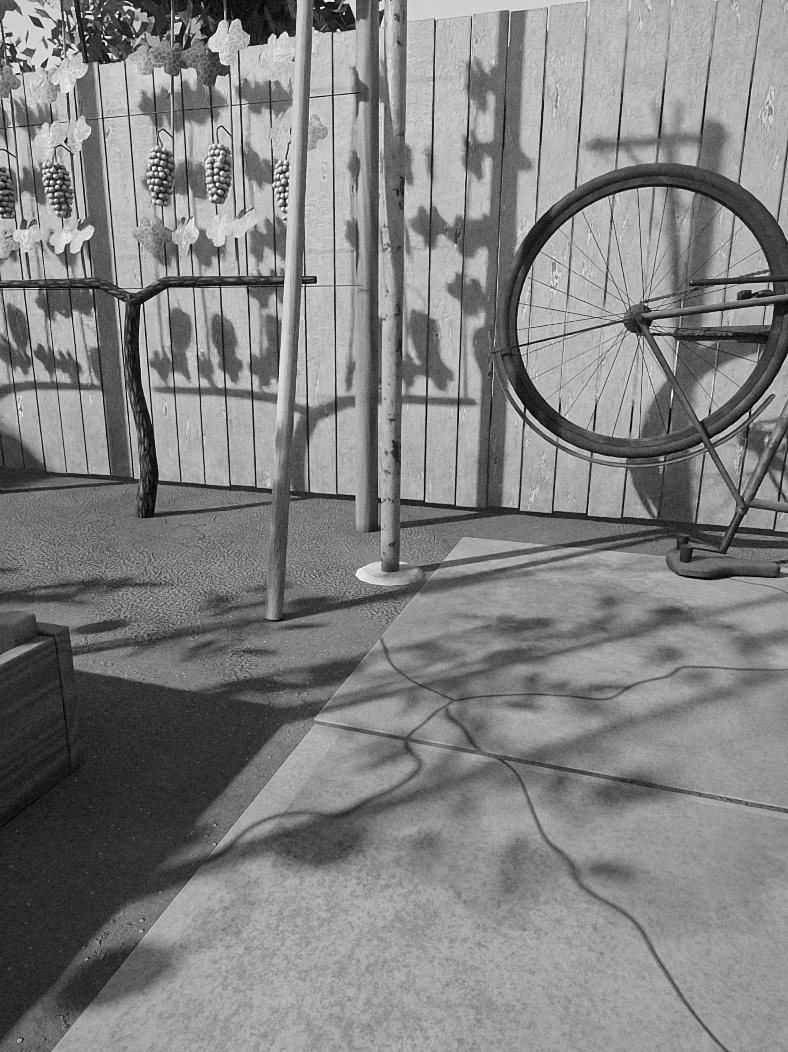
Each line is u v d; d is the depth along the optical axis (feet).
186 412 8.599
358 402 6.645
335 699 3.700
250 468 8.509
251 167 7.610
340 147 7.263
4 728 2.681
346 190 7.350
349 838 2.667
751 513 6.892
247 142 7.557
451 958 2.154
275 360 8.070
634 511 7.230
